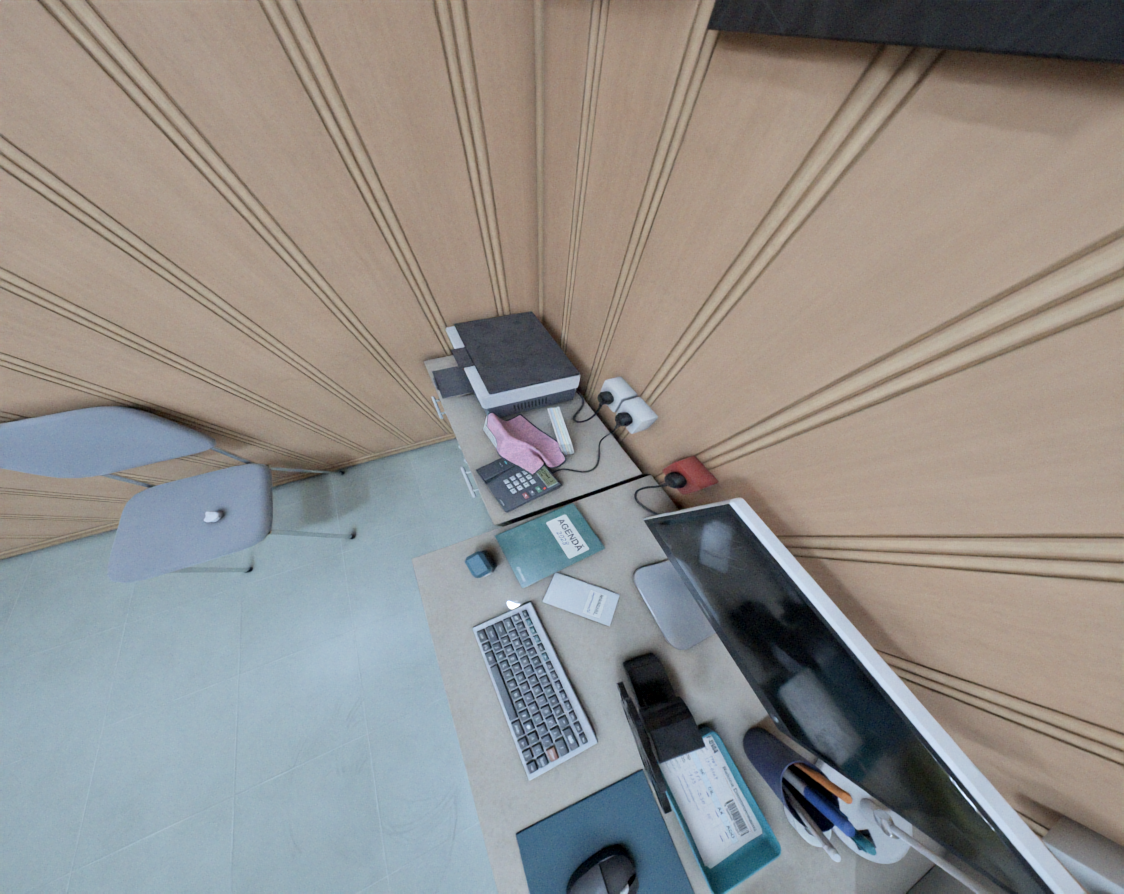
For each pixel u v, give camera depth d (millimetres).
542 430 819
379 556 1250
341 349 817
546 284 818
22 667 1002
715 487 549
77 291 512
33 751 895
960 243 191
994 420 212
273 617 1112
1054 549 215
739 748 474
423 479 1461
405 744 936
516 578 602
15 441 677
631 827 421
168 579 1169
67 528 1160
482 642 534
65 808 836
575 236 586
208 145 416
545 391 762
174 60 349
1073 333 171
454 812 862
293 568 1210
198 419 877
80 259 477
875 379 263
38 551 1206
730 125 273
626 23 313
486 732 472
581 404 880
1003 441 213
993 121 164
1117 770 239
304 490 1403
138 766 886
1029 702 272
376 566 1228
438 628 548
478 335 803
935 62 172
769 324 324
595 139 424
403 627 1112
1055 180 156
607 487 792
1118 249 150
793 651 345
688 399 503
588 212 513
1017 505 221
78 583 1148
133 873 779
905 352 238
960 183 181
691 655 541
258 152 437
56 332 556
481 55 424
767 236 287
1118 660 212
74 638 1052
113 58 337
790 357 320
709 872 400
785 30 205
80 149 383
